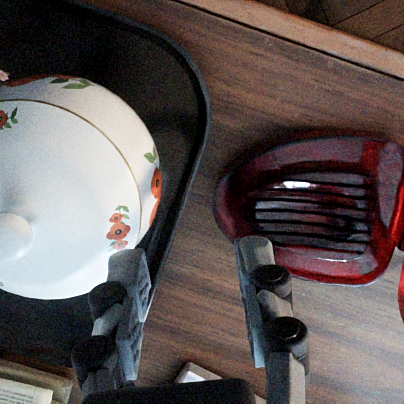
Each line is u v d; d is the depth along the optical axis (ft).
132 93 0.947
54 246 0.742
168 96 0.944
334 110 0.941
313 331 1.118
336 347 1.129
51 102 0.744
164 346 1.162
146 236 1.052
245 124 0.963
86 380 0.506
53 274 0.767
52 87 0.772
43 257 0.751
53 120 0.705
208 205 1.028
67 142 0.704
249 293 0.571
